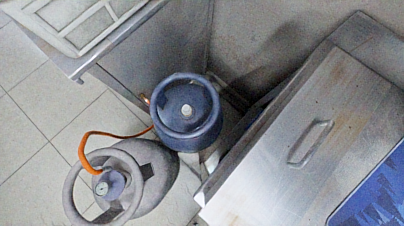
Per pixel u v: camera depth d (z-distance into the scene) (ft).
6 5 0.836
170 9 1.682
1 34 4.631
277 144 1.019
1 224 3.518
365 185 1.217
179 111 2.060
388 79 1.421
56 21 1.033
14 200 3.630
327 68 1.144
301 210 0.933
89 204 3.617
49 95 4.209
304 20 1.598
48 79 4.313
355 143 1.300
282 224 0.916
